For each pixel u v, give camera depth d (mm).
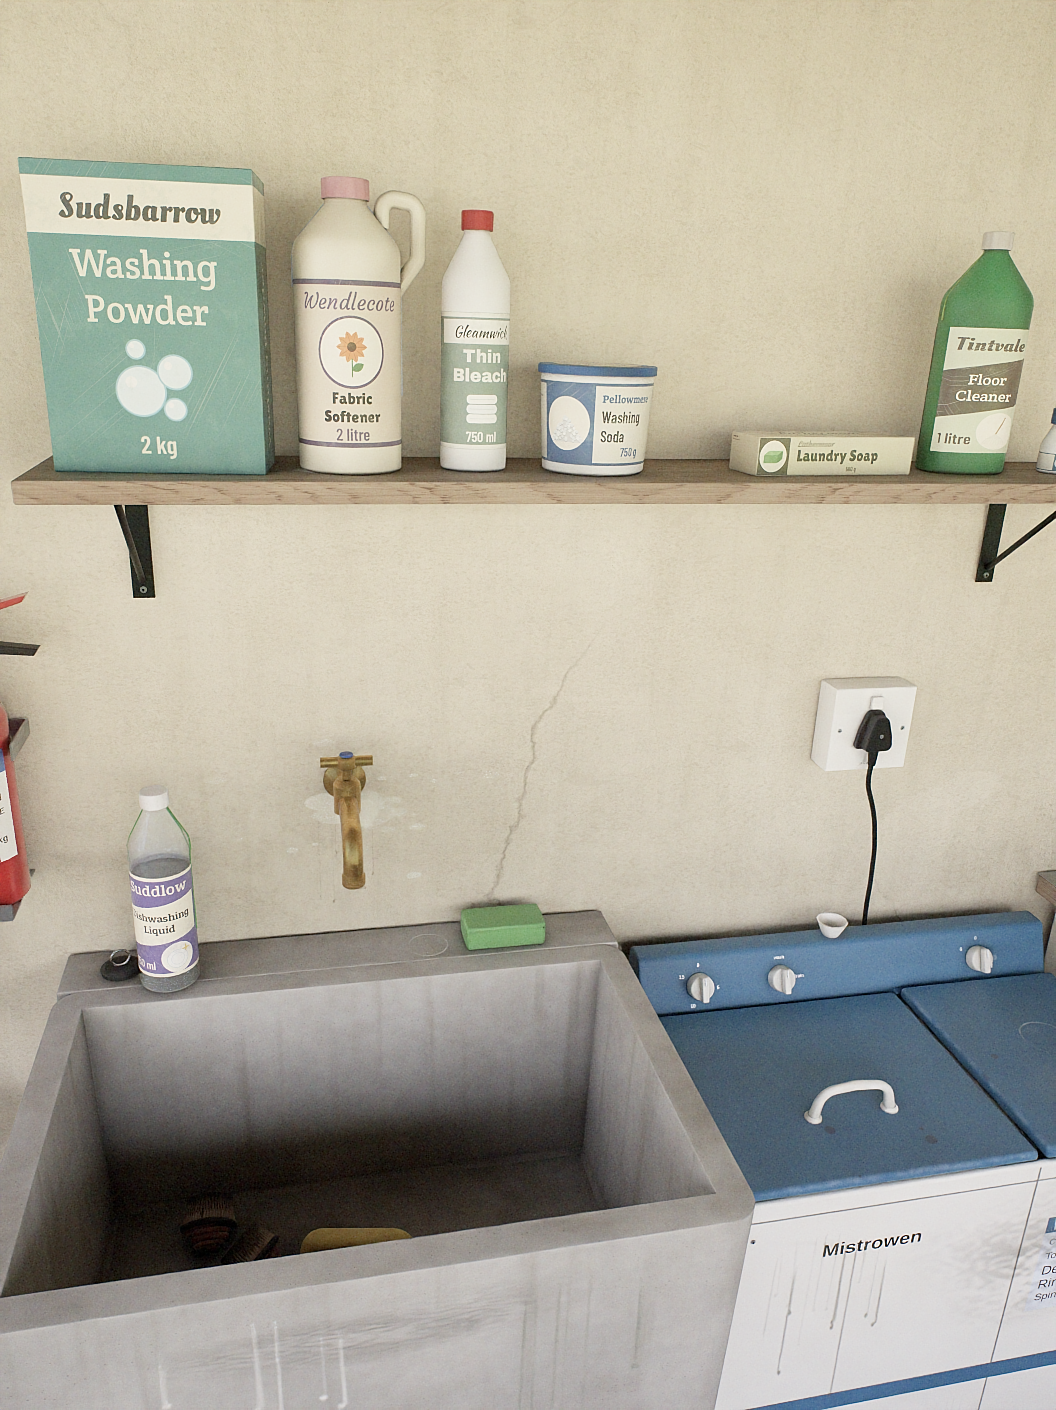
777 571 1360
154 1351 878
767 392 1275
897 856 1561
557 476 1093
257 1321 890
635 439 1097
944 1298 1256
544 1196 1371
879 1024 1422
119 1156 1301
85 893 1313
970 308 1160
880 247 1244
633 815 1441
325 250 975
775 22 1137
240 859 1342
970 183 1240
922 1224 1202
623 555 1308
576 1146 1447
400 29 1066
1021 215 1267
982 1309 1278
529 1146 1430
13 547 1157
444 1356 953
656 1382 1029
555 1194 1375
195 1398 908
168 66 1035
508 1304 946
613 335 1215
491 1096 1390
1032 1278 1277
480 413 1077
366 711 1309
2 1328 841
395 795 1357
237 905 1363
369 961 1336
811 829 1512
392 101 1087
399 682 1305
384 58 1072
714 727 1421
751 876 1517
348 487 1011
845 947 1493
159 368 986
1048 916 1665
